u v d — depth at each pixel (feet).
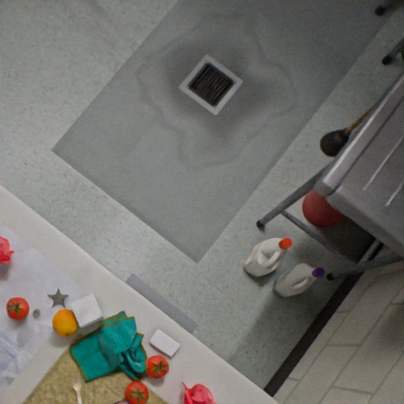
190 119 5.902
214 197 5.787
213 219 5.753
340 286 5.679
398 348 3.690
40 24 6.026
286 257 5.729
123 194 5.765
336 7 6.135
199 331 5.596
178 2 6.102
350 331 4.640
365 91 6.016
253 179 5.826
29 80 5.930
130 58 5.993
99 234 5.711
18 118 5.866
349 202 2.749
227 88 5.964
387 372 3.601
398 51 5.776
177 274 5.673
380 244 5.515
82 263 2.796
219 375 2.735
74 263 2.795
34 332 2.740
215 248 5.723
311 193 5.527
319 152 5.902
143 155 5.831
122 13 6.070
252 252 5.550
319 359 4.827
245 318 5.628
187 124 5.893
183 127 5.887
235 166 5.841
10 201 2.832
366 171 2.809
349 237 5.778
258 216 5.784
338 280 5.710
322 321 5.436
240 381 2.734
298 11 6.115
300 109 5.952
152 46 6.010
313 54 6.047
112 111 5.892
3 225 2.812
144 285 2.845
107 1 6.085
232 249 5.726
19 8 6.046
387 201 2.790
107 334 2.657
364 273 5.360
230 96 5.952
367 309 4.648
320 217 5.466
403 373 3.406
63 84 5.934
